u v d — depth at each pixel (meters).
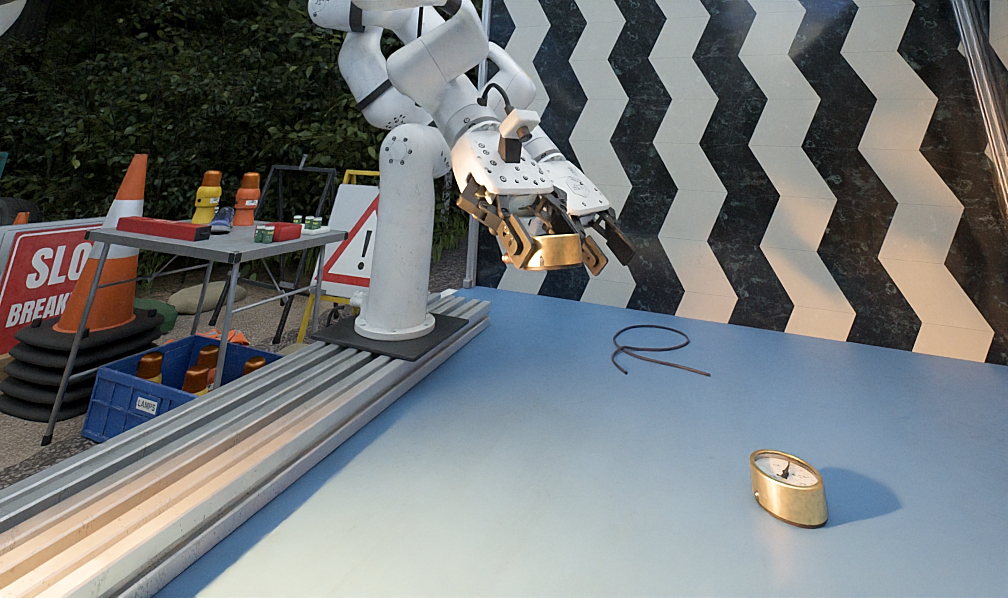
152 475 0.389
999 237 0.870
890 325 0.886
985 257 0.869
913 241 0.911
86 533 0.339
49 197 4.050
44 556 0.316
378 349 0.647
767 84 1.082
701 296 1.003
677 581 0.360
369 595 0.337
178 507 0.356
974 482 0.496
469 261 1.179
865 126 0.993
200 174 4.330
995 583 0.372
